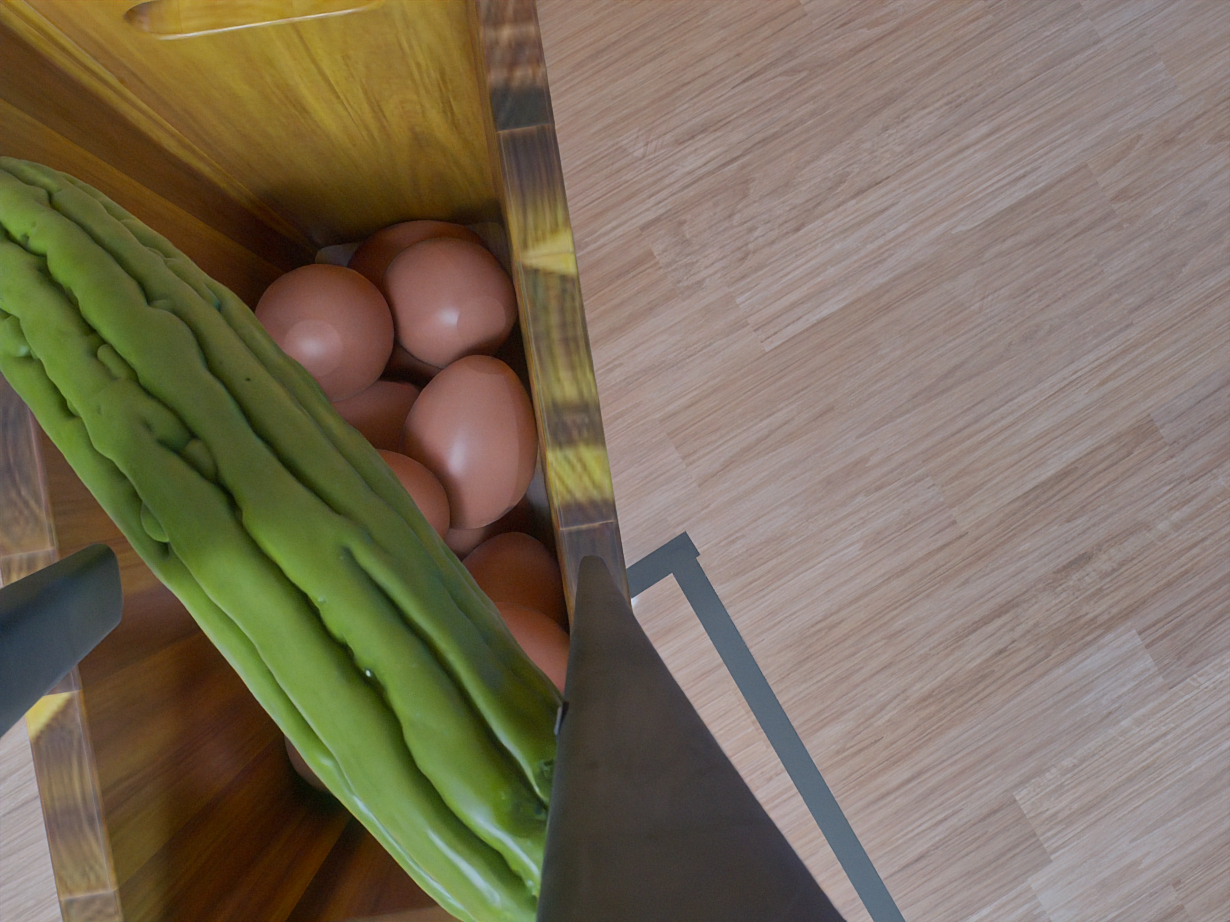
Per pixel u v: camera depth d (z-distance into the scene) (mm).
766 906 79
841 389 600
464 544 517
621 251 593
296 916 324
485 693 134
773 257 598
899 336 602
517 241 272
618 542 273
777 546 598
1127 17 610
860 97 601
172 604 327
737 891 81
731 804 93
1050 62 607
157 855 291
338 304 424
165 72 334
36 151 285
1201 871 613
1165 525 611
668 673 119
